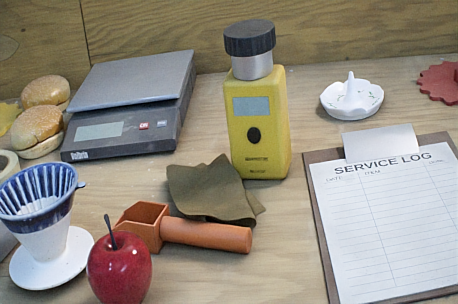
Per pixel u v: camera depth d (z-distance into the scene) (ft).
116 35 4.063
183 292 2.306
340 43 3.889
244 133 2.793
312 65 3.913
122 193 2.970
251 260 2.405
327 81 3.678
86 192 3.029
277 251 2.425
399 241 2.316
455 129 2.981
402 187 2.611
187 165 3.098
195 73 3.898
